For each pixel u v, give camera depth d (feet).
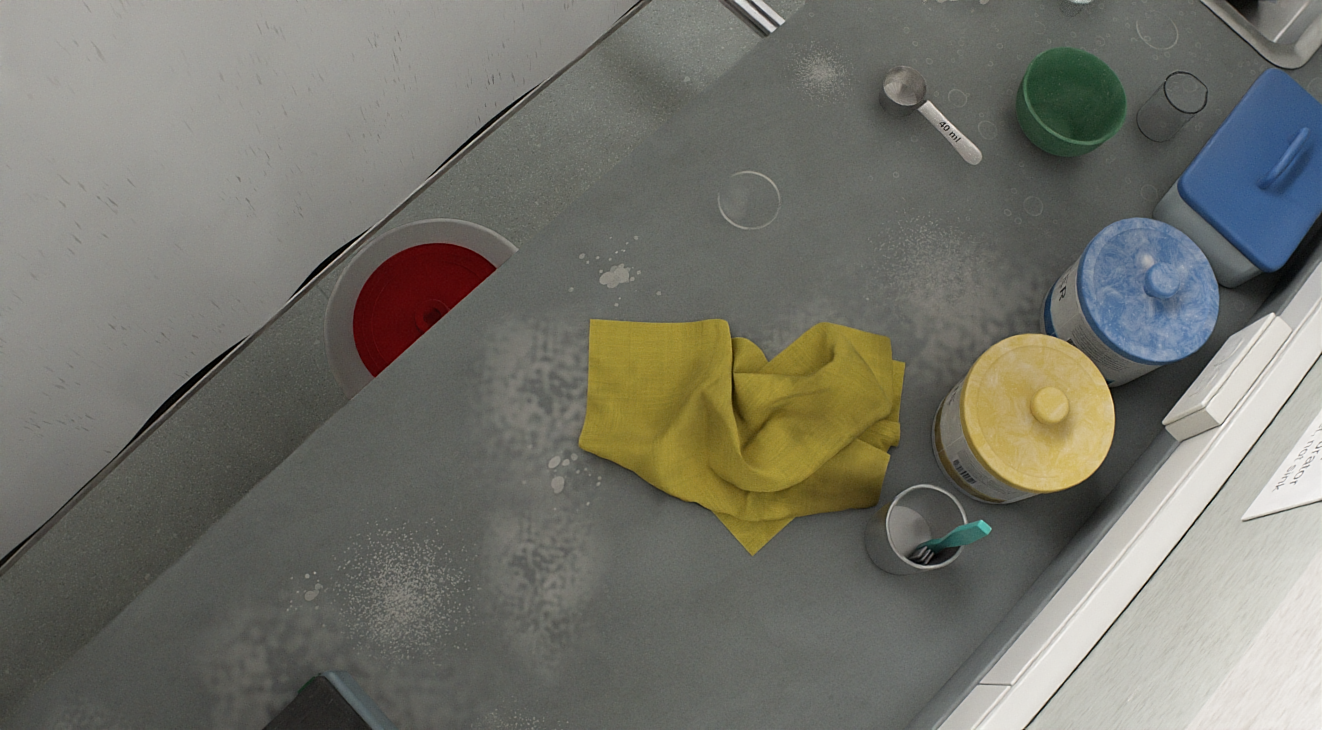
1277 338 2.790
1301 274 3.352
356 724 2.764
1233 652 1.885
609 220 3.492
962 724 2.567
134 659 3.053
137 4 1.991
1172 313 3.079
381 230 6.582
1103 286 3.090
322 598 3.133
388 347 4.995
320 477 3.228
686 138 3.583
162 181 2.439
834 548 3.246
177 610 3.099
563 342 3.377
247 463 6.162
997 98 3.687
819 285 3.467
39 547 5.961
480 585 3.168
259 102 2.544
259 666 3.070
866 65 3.693
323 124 2.811
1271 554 2.079
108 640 3.062
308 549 3.169
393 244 5.153
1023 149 3.638
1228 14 3.839
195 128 2.418
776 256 3.487
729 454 3.165
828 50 3.702
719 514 3.254
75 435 2.950
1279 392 2.724
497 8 3.071
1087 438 2.965
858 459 3.218
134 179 2.351
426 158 3.417
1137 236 3.139
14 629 5.827
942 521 3.143
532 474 3.263
